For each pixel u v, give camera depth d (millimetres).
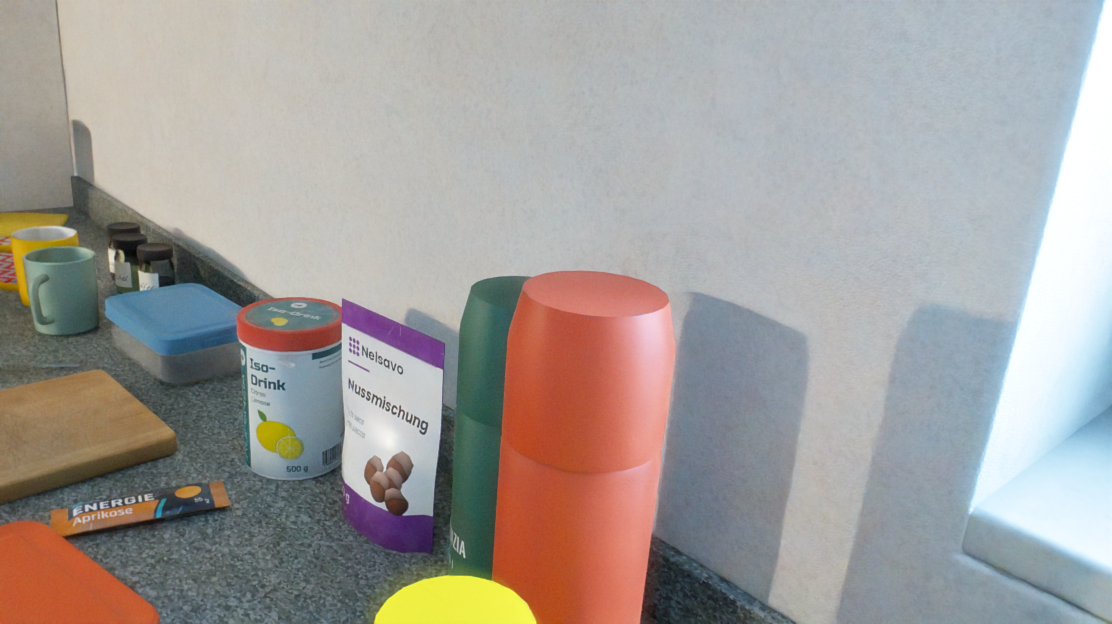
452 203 799
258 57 1040
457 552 590
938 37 457
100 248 1453
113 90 1454
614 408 409
